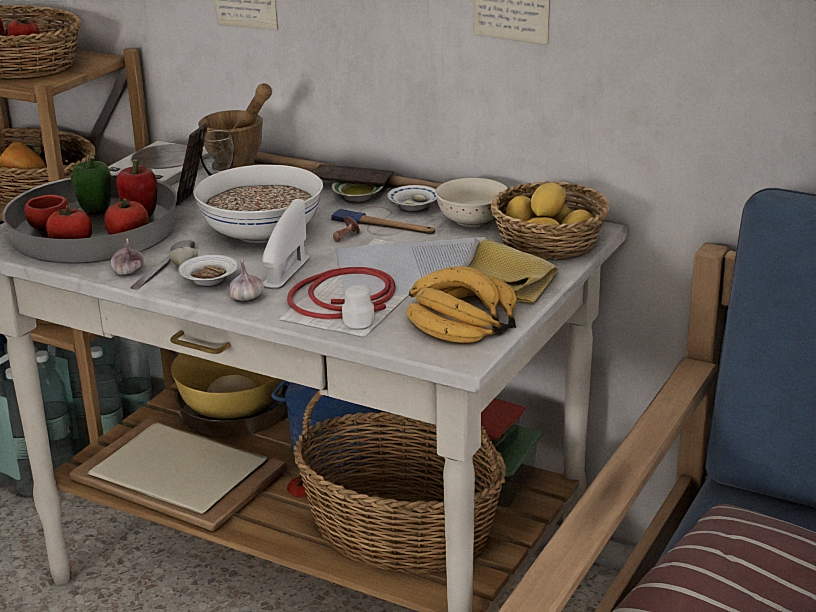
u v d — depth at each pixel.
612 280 2.566
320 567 2.472
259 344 2.244
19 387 2.613
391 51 2.597
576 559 1.931
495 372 2.047
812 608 1.913
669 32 2.306
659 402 2.319
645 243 2.498
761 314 2.232
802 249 2.174
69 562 2.912
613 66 2.383
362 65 2.643
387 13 2.566
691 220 2.433
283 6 2.677
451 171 2.643
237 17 2.742
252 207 2.468
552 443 2.801
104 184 2.562
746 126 2.308
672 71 2.333
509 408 2.651
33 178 2.876
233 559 2.907
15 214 2.546
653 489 2.723
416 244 2.431
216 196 2.519
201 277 2.300
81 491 2.715
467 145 2.600
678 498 2.505
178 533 2.997
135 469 2.736
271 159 2.810
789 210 2.183
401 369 2.056
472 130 2.581
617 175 2.469
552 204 2.367
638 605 1.970
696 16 2.271
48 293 2.467
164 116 2.953
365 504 2.368
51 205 2.560
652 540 2.391
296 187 2.555
